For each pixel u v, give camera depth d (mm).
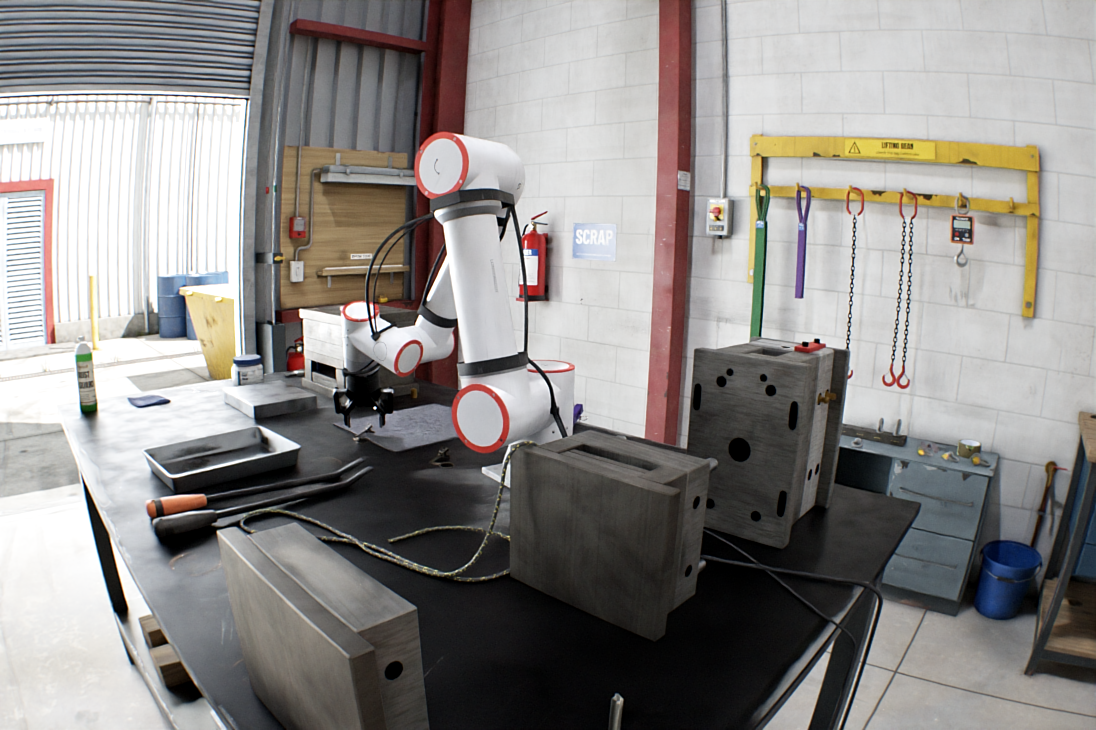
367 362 1352
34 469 3099
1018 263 2171
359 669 392
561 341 3831
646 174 3321
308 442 1431
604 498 766
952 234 2250
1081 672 1594
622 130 3382
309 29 3366
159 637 1495
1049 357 2118
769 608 808
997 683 1682
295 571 490
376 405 1445
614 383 3614
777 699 613
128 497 1010
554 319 3847
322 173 3717
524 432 1125
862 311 2671
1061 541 2039
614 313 3561
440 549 967
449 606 805
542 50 3672
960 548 2131
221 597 750
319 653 419
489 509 1130
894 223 2521
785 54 2722
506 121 3926
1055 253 2052
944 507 2174
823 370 1070
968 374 2373
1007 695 1603
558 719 593
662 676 668
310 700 456
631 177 3384
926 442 2481
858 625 1152
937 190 2368
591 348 3692
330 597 458
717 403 1038
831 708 1194
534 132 3787
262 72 3230
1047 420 2140
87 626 1789
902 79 2380
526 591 856
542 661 696
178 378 5836
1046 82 1941
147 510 936
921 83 2326
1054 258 2058
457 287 1100
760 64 2814
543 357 3937
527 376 1131
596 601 793
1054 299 2079
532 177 3837
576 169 3615
